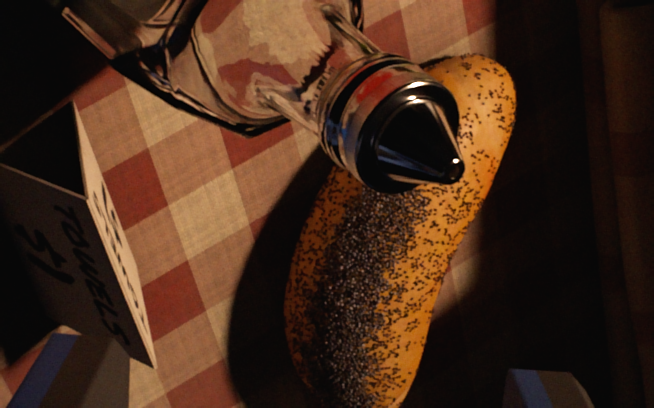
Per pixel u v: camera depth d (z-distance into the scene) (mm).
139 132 452
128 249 466
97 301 433
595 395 675
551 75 547
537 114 553
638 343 620
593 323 644
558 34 538
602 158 573
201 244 489
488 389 623
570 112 564
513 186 566
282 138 487
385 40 491
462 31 509
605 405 684
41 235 427
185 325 503
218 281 502
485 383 619
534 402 150
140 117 449
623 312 628
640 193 562
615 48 518
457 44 511
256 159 485
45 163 437
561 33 539
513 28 523
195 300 500
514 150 556
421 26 497
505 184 563
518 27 524
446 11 500
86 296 435
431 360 590
